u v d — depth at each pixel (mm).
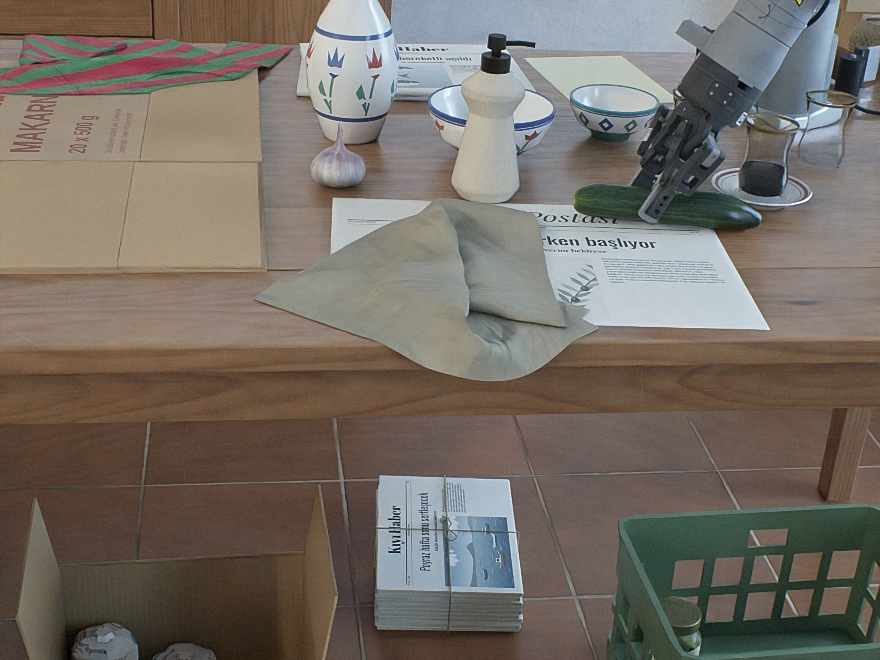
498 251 1363
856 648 1679
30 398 1233
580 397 1310
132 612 1818
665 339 1222
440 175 1542
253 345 1170
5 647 1914
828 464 2340
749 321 1261
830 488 2341
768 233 1449
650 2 3559
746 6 1359
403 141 1633
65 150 1510
